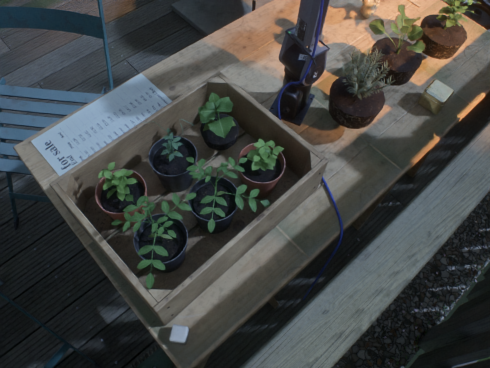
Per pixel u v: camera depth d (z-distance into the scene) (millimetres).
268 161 731
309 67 797
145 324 701
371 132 935
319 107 962
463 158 689
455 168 678
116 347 1347
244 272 757
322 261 1538
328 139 918
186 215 798
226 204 670
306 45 789
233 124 815
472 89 1023
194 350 685
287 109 908
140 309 713
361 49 1071
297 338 531
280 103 906
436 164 1784
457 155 697
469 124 1913
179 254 672
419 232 616
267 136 849
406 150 915
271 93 976
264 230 755
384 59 911
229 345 1370
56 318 1380
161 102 943
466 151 697
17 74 1920
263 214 695
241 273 756
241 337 1385
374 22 884
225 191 750
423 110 977
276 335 535
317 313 548
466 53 1090
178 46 2059
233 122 819
